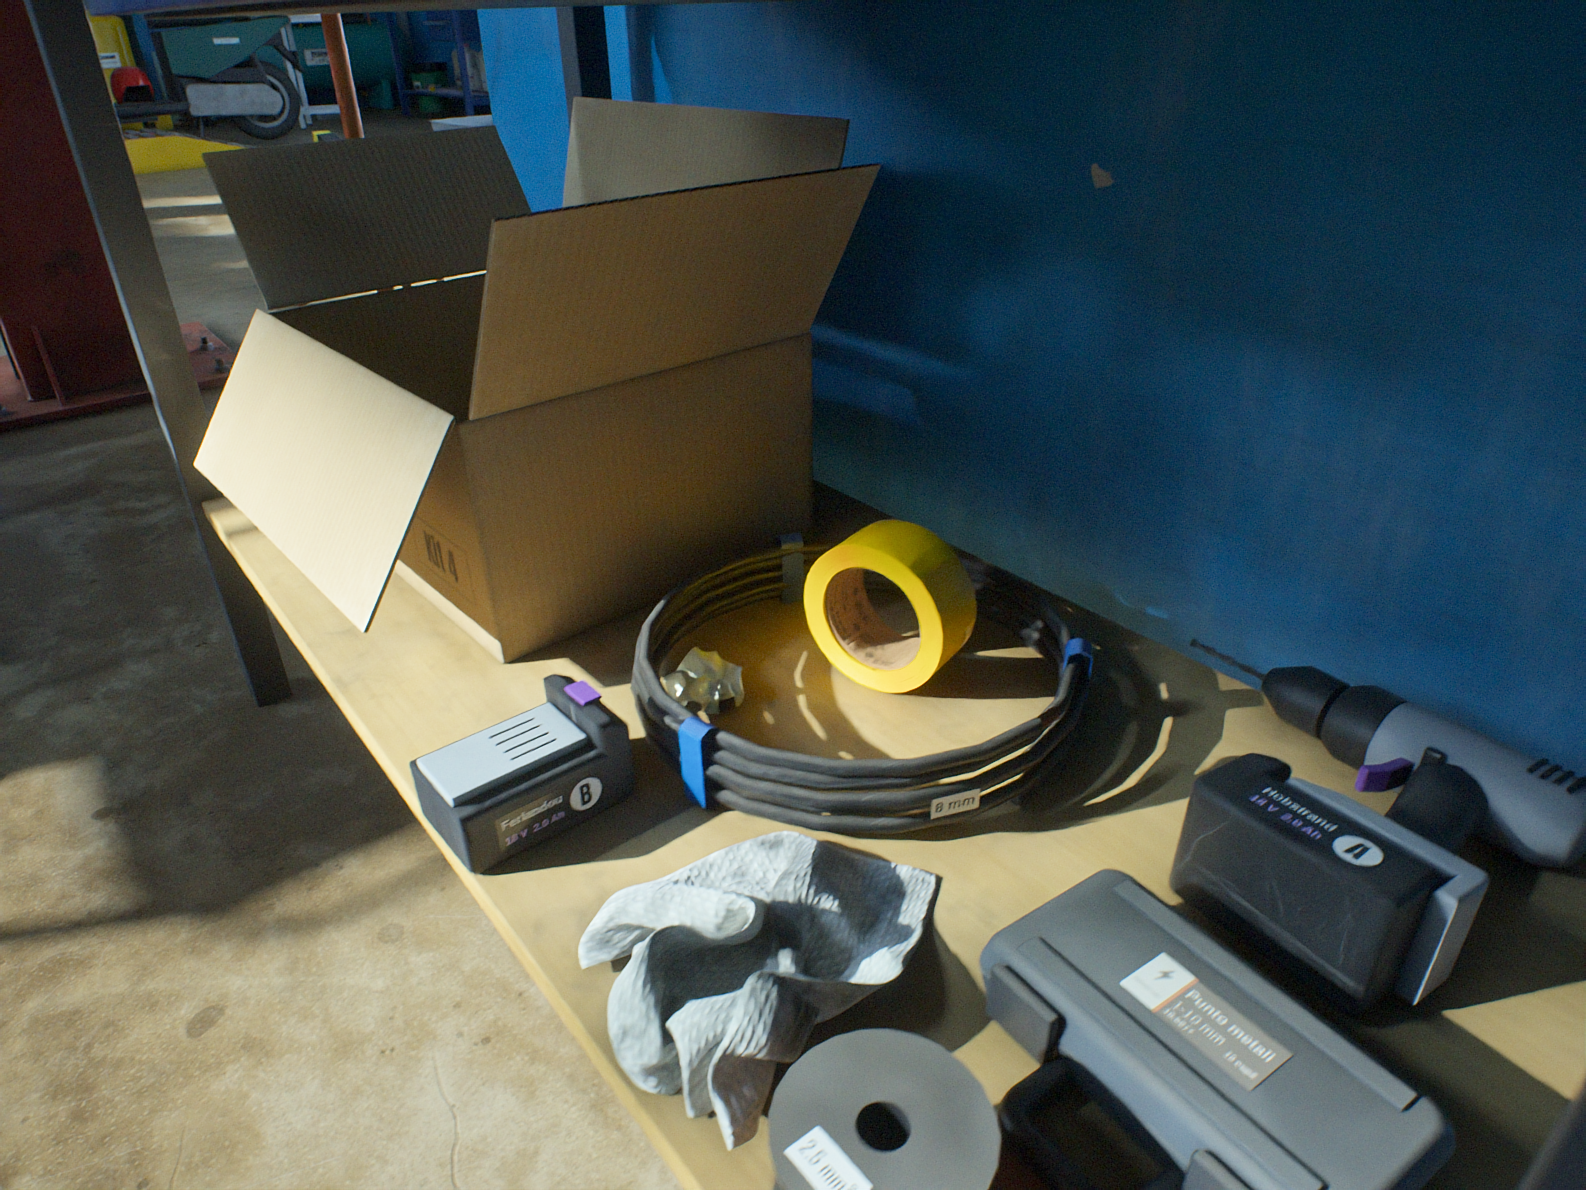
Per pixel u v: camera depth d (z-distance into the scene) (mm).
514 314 647
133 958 885
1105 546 885
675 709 647
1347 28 611
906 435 1038
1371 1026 503
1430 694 703
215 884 960
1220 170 701
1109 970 483
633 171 1034
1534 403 598
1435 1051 490
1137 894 521
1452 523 656
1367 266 646
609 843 626
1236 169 692
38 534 1627
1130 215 765
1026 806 647
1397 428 664
